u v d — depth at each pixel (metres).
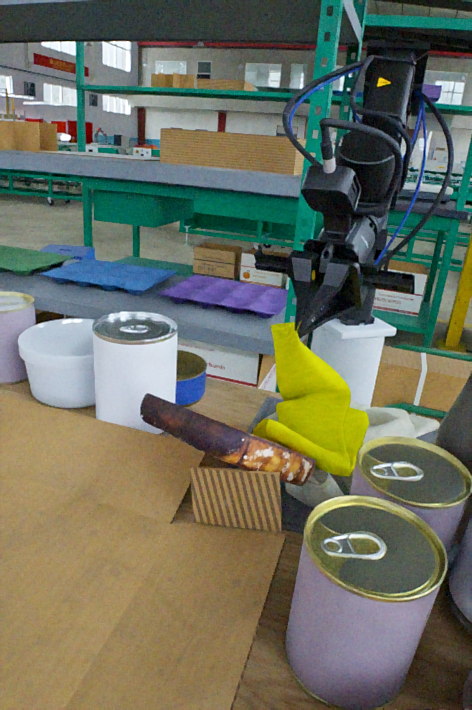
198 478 0.370
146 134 36.170
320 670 0.255
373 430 0.464
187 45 33.009
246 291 1.644
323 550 0.251
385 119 0.582
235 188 1.213
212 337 1.382
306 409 0.491
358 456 0.326
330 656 0.247
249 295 1.635
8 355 0.556
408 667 0.260
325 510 0.280
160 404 0.412
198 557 0.341
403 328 2.877
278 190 1.182
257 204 2.893
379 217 0.526
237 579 0.318
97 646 0.279
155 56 33.933
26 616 0.293
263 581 0.314
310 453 0.421
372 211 0.502
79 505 0.388
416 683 0.275
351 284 0.484
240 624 0.284
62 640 0.280
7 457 0.431
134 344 0.435
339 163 0.489
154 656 0.270
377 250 0.750
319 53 1.046
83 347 0.516
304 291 0.483
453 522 0.298
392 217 2.682
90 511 0.383
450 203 2.973
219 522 0.371
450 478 0.315
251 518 0.362
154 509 0.389
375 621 0.229
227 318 1.465
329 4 1.005
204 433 0.352
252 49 31.842
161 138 1.351
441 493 0.300
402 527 0.270
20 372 0.572
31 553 0.339
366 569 0.240
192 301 1.594
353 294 0.494
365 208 0.504
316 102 1.083
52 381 0.511
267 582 0.312
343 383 0.498
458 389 1.243
